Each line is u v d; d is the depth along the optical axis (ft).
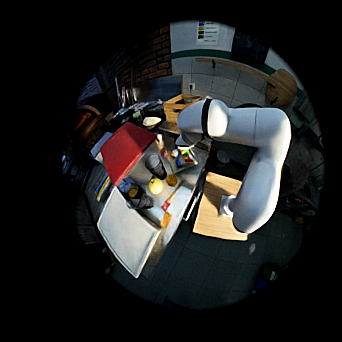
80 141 1.970
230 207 1.205
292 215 2.445
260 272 1.431
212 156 5.342
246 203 0.315
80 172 2.674
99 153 1.807
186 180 1.485
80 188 2.490
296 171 1.454
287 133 0.201
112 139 1.079
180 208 1.227
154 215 1.125
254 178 0.335
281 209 2.619
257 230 2.905
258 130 0.306
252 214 0.287
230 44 0.779
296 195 1.381
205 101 0.399
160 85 2.763
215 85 2.158
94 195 3.082
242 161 4.533
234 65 1.211
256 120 0.297
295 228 2.173
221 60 1.240
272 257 1.738
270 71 0.814
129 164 0.808
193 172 1.574
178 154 1.718
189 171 1.582
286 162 1.973
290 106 1.075
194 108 0.476
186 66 1.848
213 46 1.006
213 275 1.878
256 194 0.280
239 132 0.405
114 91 3.608
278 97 1.152
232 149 4.274
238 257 2.280
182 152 1.661
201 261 2.328
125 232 0.711
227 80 1.820
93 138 3.868
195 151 1.847
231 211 1.221
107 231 0.618
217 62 1.342
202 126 0.469
